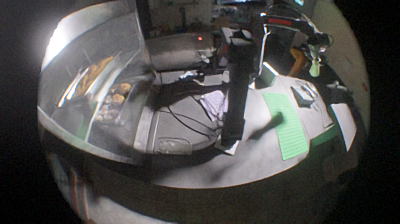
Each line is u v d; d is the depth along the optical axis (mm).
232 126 295
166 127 469
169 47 1633
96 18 76
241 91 258
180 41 1556
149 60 437
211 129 460
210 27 1766
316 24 814
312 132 410
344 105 235
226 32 218
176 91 606
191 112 519
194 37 1515
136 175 319
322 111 504
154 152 394
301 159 329
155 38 1424
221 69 457
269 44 1710
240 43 200
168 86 634
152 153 392
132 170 329
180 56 1828
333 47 625
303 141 385
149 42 1448
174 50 1701
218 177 339
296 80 730
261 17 277
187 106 541
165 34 1518
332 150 839
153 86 503
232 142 361
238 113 289
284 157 356
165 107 537
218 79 670
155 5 1127
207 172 352
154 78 521
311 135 399
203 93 594
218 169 359
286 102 557
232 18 5576
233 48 205
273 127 459
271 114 504
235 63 221
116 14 135
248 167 355
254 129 459
